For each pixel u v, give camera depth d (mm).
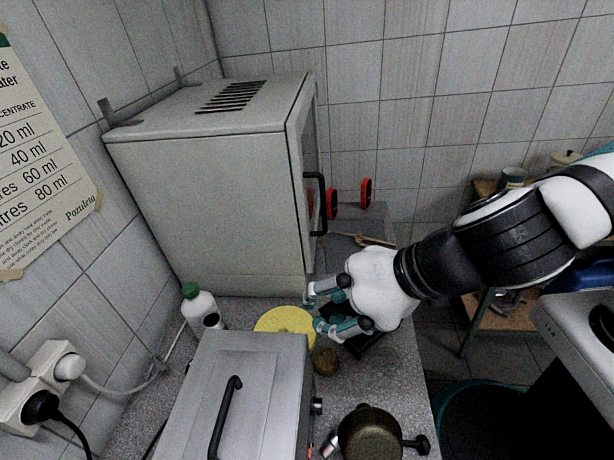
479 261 245
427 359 1523
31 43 438
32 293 434
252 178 566
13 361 390
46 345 446
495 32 959
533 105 1081
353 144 1250
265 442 357
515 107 1091
